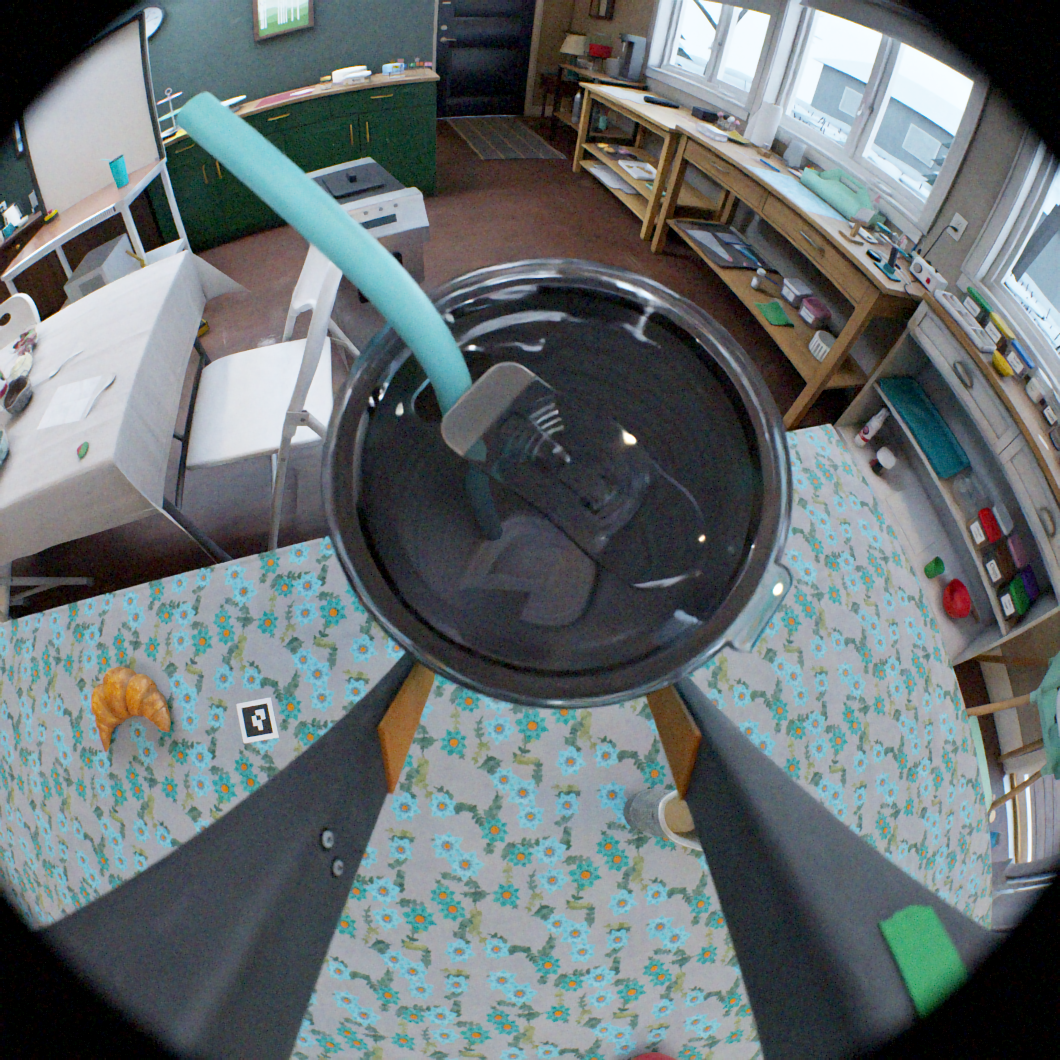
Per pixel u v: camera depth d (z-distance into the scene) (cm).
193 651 46.7
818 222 123.2
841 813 42.4
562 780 44.7
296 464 150.7
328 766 6.2
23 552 67.9
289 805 5.1
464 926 35.8
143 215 177.8
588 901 38.0
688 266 233.4
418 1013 29.1
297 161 197.2
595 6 233.3
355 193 113.1
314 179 120.9
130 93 97.8
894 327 154.8
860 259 113.4
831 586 57.8
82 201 131.1
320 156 200.2
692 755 7.6
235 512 140.1
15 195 112.2
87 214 116.3
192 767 40.0
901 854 38.1
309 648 48.9
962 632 125.7
